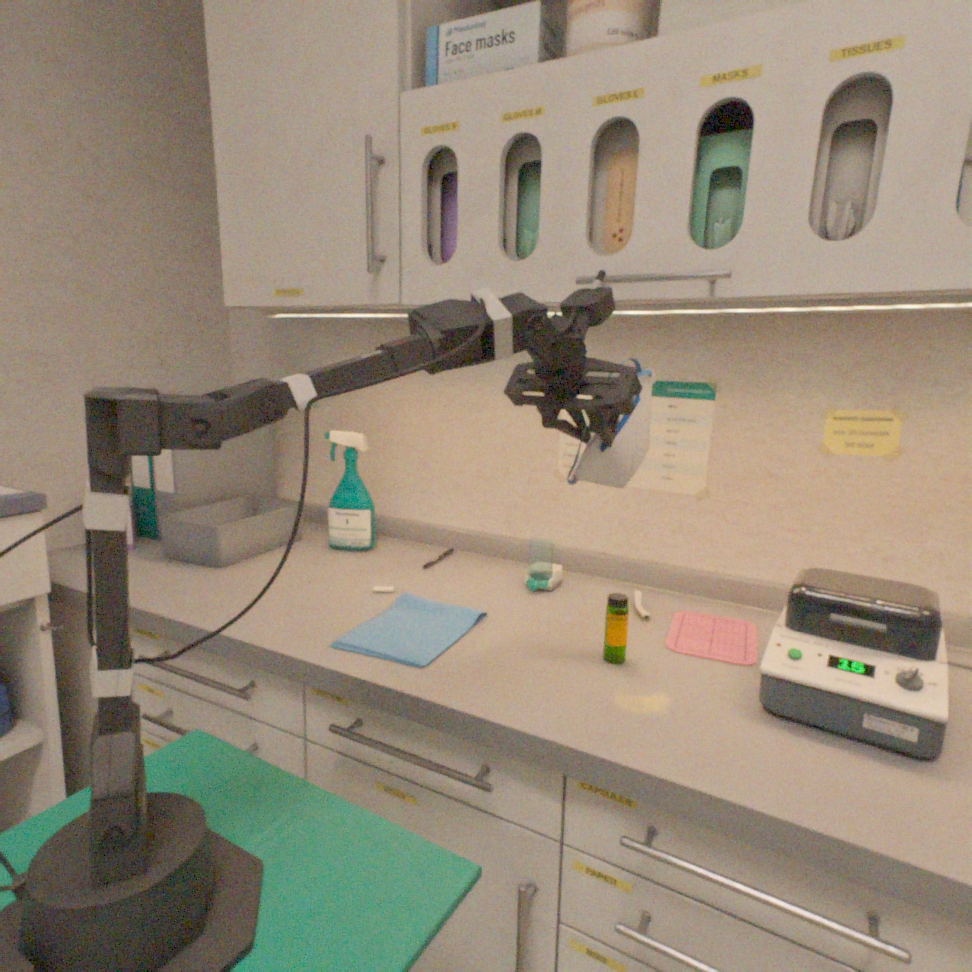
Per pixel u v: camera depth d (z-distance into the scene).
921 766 0.738
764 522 1.172
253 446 1.629
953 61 0.705
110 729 0.498
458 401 1.440
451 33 1.004
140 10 1.469
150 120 1.510
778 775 0.710
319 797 0.716
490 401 1.401
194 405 0.459
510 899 0.857
